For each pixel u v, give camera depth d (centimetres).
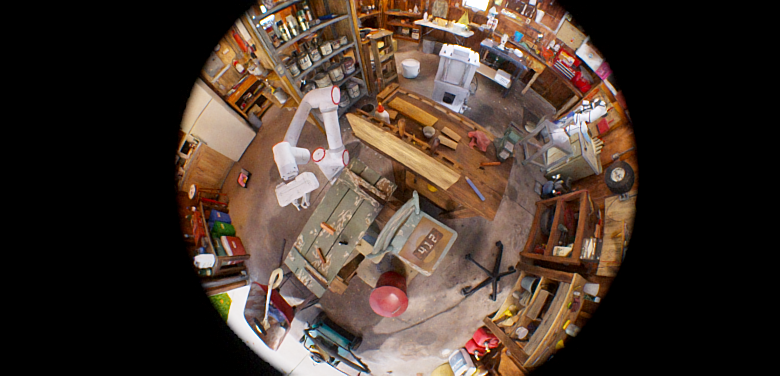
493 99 208.3
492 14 142.5
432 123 75.2
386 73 184.6
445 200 124.2
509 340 56.6
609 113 64.0
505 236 136.9
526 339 55.6
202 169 92.2
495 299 103.0
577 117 79.8
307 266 64.4
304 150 55.9
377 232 138.4
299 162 53.4
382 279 106.5
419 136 74.4
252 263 110.5
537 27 110.5
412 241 95.4
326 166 94.9
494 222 142.6
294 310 75.9
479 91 212.8
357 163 88.3
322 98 62.8
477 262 128.5
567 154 109.3
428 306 112.8
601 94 72.7
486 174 68.4
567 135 99.0
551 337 31.3
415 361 83.2
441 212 138.1
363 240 87.4
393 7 217.2
